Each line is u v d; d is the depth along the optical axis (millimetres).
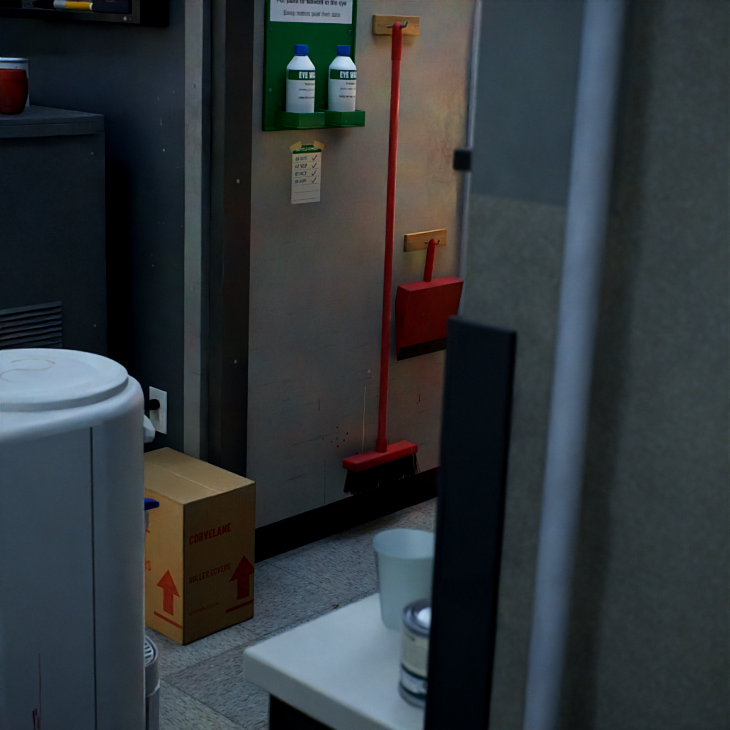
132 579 1869
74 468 1731
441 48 3685
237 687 2907
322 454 3675
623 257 824
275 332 3438
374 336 3733
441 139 3768
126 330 3502
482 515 931
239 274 3227
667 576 841
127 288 3467
